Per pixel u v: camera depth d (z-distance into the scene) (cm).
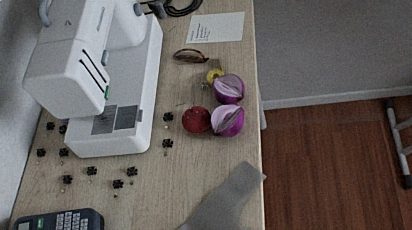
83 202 88.5
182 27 111.5
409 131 159.8
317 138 167.9
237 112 86.1
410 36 142.1
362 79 163.1
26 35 104.3
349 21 137.6
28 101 102.4
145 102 91.2
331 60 154.4
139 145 88.1
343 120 169.5
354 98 171.9
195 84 99.3
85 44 73.8
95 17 79.3
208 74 97.9
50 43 74.3
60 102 75.4
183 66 103.5
